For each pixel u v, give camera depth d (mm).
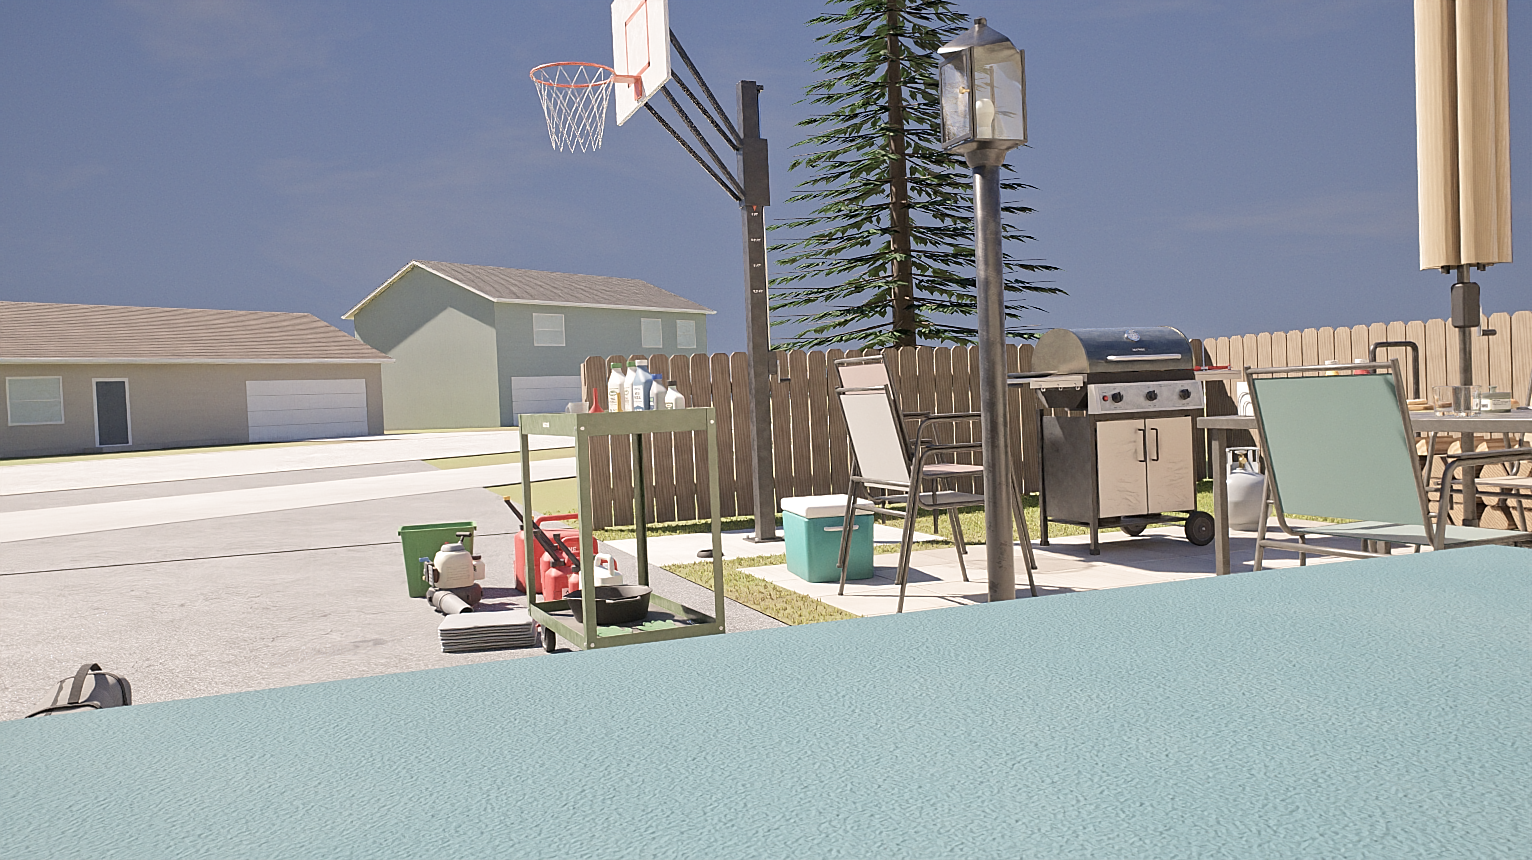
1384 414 3046
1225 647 561
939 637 609
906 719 461
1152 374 6076
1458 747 401
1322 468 3270
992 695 491
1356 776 376
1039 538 6704
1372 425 3088
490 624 4309
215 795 406
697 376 8259
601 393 8016
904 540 4586
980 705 476
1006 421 3319
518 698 520
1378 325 8195
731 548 6832
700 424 3698
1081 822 346
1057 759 404
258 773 428
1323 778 375
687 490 8242
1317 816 344
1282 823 339
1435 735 415
